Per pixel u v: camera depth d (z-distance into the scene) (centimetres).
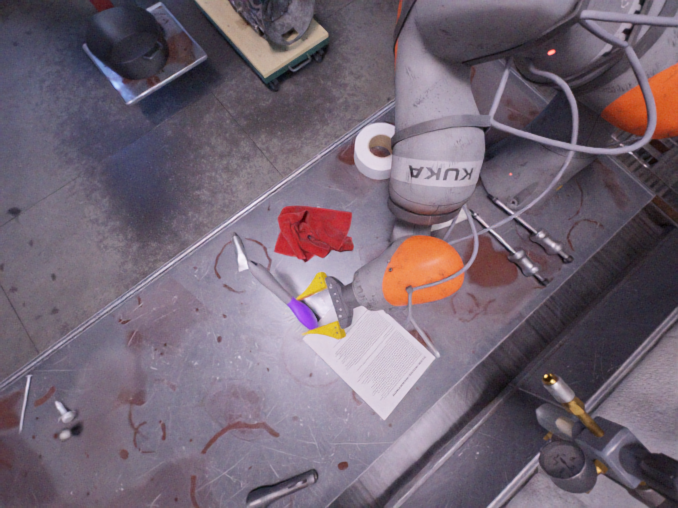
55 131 179.5
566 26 26.0
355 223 74.3
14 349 150.8
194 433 63.4
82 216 167.2
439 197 35.9
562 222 74.5
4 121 181.0
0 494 60.7
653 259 72.9
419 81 34.3
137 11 144.8
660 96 36.5
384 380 65.8
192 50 152.1
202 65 190.9
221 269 71.5
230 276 71.1
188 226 166.0
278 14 158.7
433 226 72.8
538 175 63.9
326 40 175.3
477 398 70.7
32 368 66.3
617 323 62.7
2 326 153.4
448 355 67.2
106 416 64.1
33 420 63.9
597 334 64.1
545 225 74.3
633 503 36.8
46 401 64.7
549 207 75.4
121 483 61.2
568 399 32.8
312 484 59.3
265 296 70.1
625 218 74.8
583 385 55.0
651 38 31.8
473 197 76.0
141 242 163.8
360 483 66.6
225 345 67.5
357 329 68.3
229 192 170.8
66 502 60.4
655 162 79.6
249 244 72.9
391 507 63.7
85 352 67.1
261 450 62.7
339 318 53.2
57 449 62.6
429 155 33.7
